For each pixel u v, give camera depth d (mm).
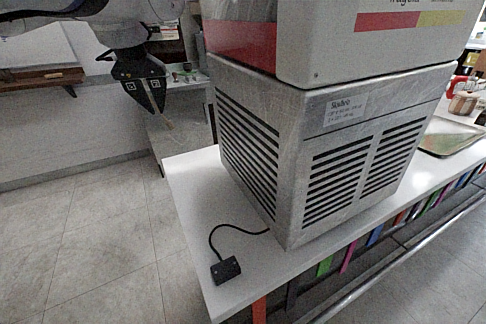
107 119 2195
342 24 255
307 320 1177
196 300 1268
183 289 1320
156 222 1749
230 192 703
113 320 1196
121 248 1559
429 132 1015
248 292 450
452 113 1191
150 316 1207
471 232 1626
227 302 435
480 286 1309
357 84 321
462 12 355
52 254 1533
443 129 1038
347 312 1206
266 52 345
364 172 471
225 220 608
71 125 2078
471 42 3542
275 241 549
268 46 335
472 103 1121
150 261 1473
